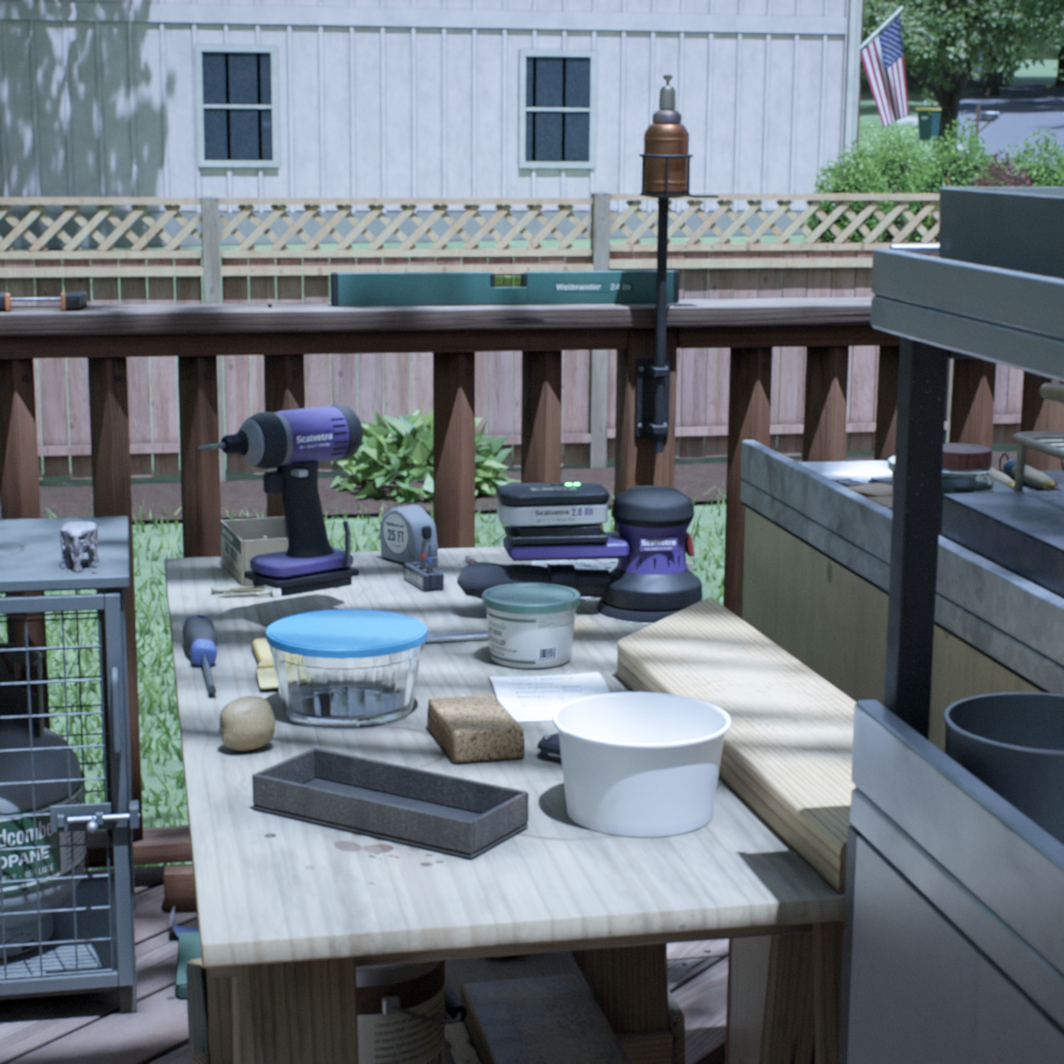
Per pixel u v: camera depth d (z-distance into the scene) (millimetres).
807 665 2307
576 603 2027
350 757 1646
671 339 3487
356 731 1814
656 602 2206
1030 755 1225
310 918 1390
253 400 10724
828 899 1434
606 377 11051
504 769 1711
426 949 1379
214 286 10525
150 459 10676
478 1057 2262
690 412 11229
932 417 1301
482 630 2175
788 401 11329
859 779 1354
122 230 10409
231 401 10702
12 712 3201
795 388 11321
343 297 3392
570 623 2031
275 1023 1515
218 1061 2314
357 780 1647
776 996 1727
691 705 1642
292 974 1517
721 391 11238
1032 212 1154
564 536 2202
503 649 2023
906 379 1302
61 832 3071
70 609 2860
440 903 1418
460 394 3439
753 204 11058
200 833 1553
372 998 2042
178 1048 2924
